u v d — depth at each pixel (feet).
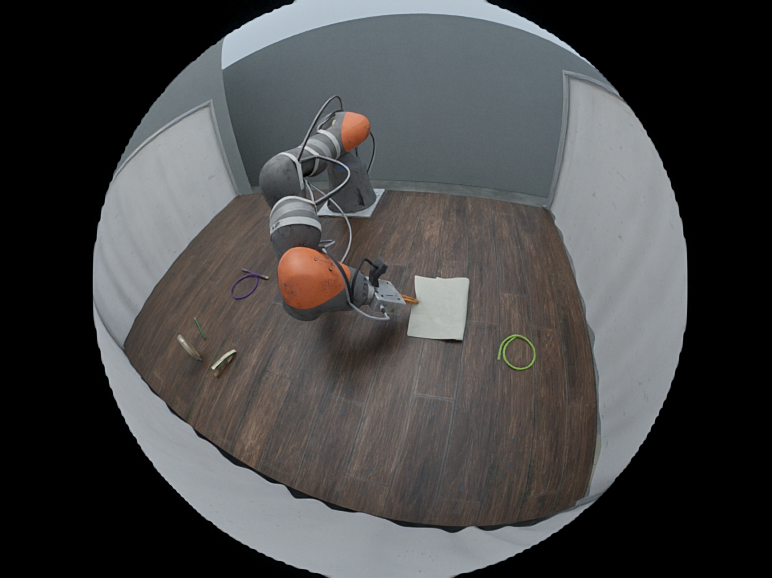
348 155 3.455
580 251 2.597
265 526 0.502
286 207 1.997
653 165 0.839
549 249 3.005
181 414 1.771
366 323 2.478
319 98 8.351
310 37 6.077
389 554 0.565
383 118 8.688
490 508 1.231
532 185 9.144
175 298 2.932
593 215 2.232
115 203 1.820
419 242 3.237
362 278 1.942
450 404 1.879
